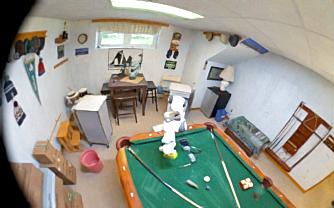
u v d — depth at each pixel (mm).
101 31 1697
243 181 1007
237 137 2589
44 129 680
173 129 944
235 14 824
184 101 1314
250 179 1098
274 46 1482
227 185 1000
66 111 1499
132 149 1088
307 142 1663
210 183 993
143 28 2233
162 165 1047
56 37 718
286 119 2086
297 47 907
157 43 2682
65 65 1329
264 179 1083
